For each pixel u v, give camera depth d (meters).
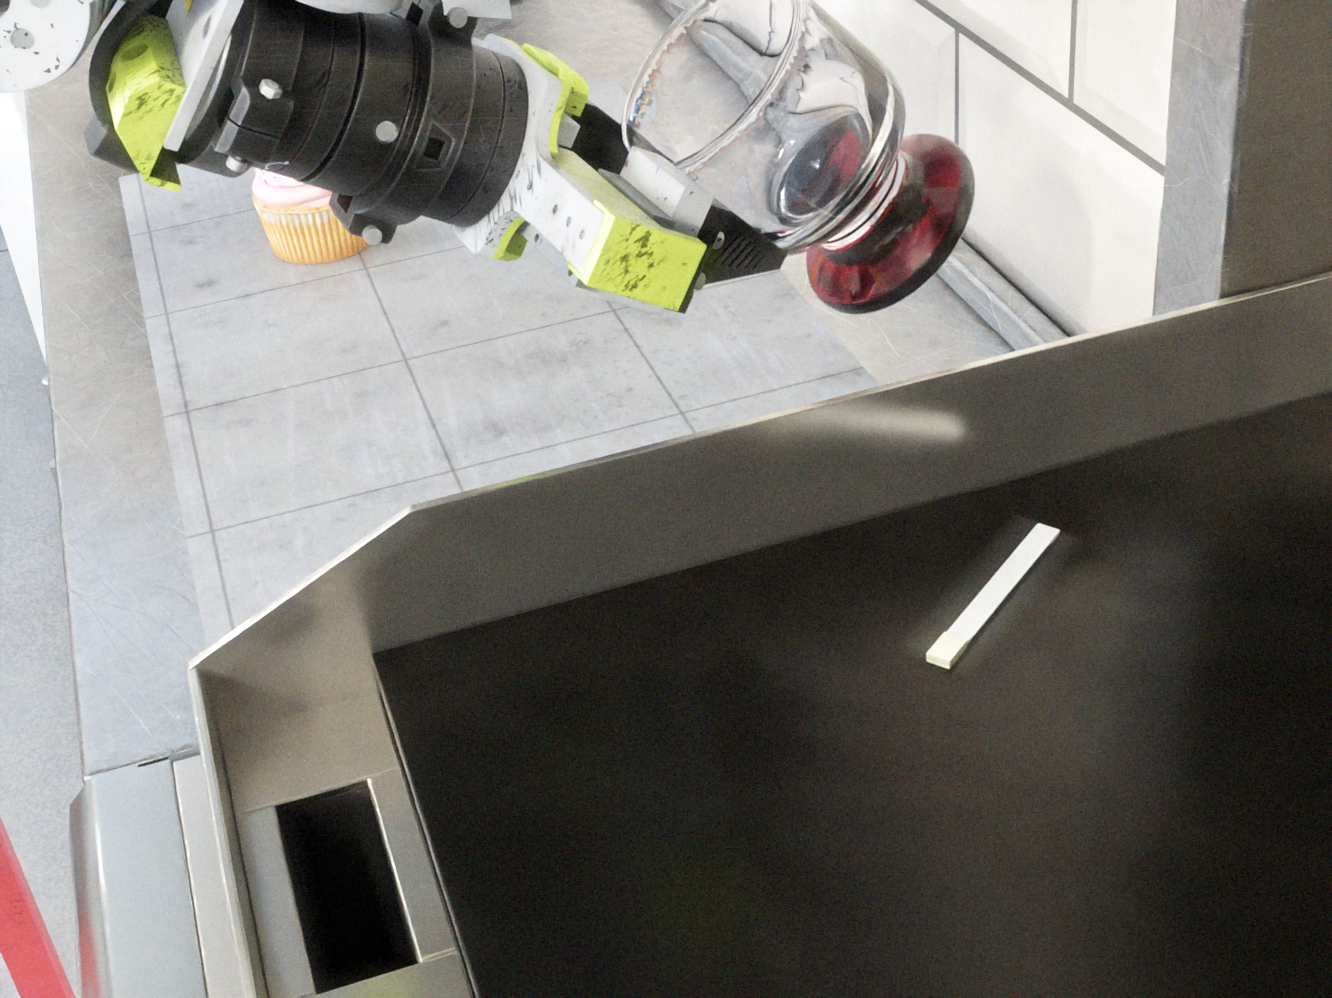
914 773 0.523
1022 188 0.766
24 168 2.160
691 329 0.816
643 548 0.606
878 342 0.796
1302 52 0.594
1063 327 0.767
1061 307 0.759
